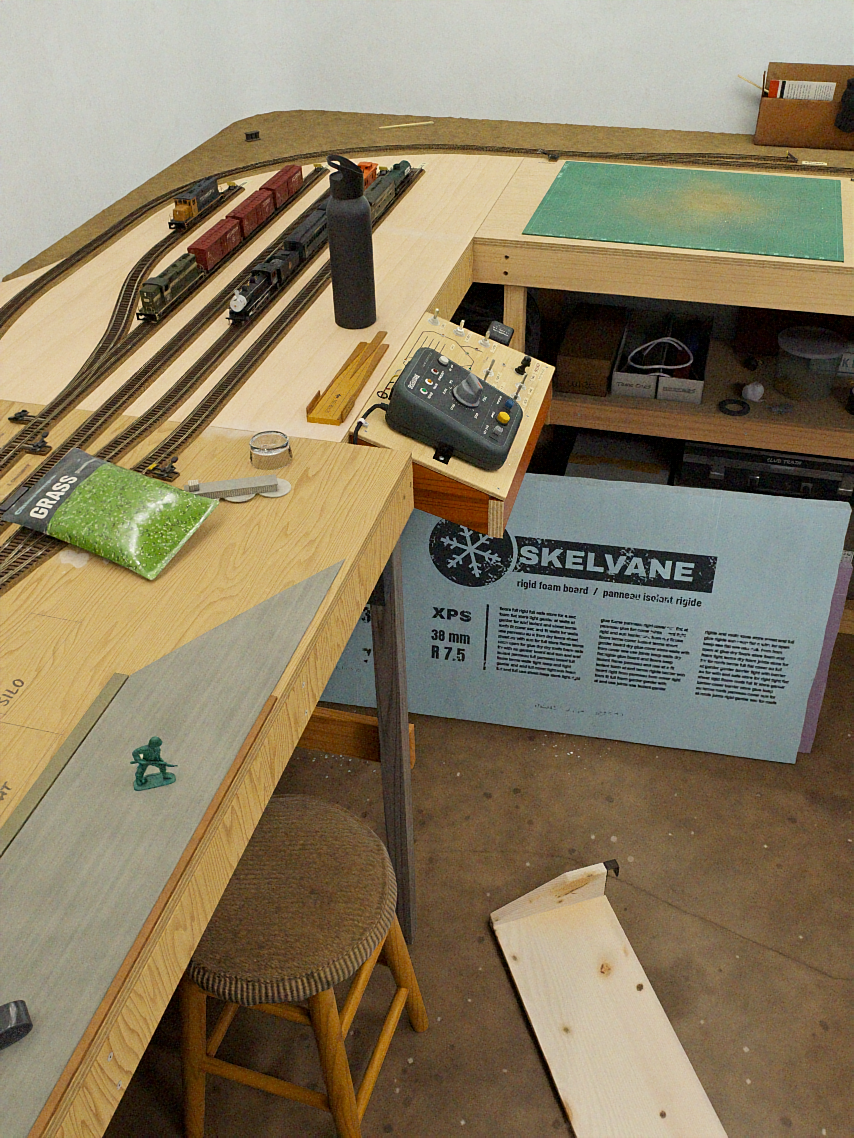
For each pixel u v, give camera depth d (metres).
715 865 2.106
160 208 2.101
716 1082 1.764
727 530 2.091
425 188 2.175
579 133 2.463
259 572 1.163
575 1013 1.841
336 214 1.541
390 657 1.531
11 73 1.768
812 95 2.279
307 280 1.805
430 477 1.420
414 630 2.341
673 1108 1.710
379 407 1.433
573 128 2.496
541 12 2.387
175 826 0.885
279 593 1.129
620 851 2.136
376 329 1.648
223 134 2.502
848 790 2.251
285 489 1.289
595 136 2.442
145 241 1.963
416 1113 1.732
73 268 1.855
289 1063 1.801
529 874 2.096
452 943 1.978
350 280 1.598
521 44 2.438
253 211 1.933
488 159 2.323
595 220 2.004
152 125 2.220
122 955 0.791
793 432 2.380
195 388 1.498
